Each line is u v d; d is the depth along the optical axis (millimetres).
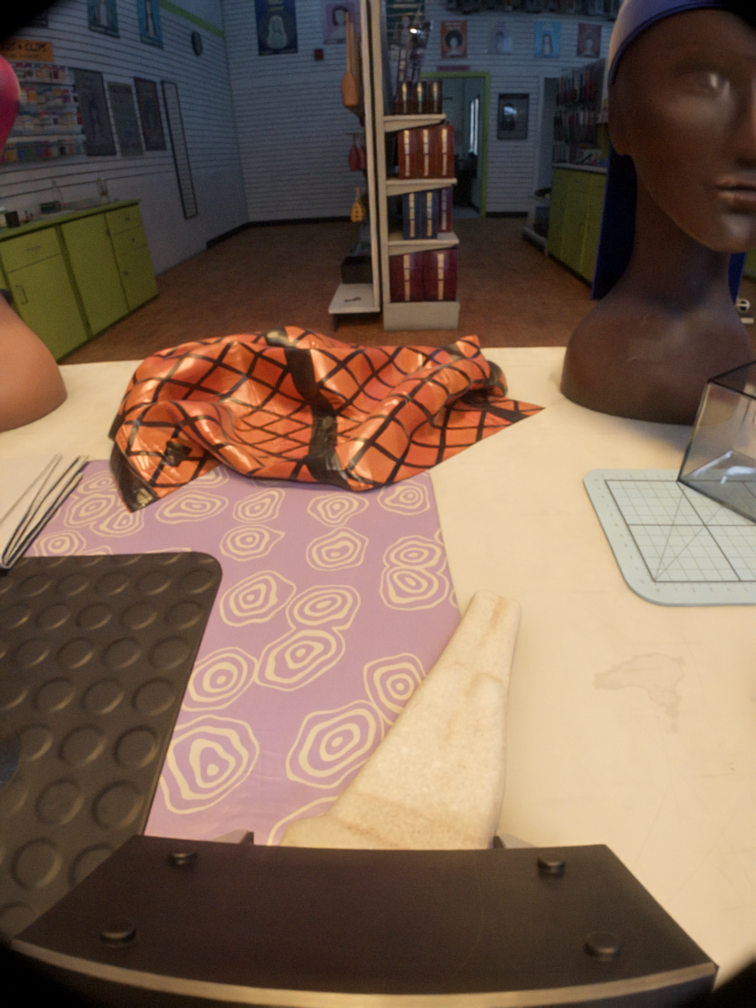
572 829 175
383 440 364
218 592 281
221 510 345
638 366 411
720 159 280
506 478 365
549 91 8470
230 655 246
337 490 360
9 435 458
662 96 287
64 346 3094
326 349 442
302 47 6821
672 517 317
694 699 215
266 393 470
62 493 362
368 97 2542
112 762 198
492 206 8057
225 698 226
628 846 168
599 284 467
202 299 4209
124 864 98
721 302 390
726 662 229
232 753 204
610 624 253
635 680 225
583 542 305
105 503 357
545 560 294
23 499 335
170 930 77
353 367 455
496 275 4509
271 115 7363
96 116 3889
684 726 205
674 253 382
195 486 371
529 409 453
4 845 167
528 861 105
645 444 398
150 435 383
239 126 7450
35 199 3272
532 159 7628
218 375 454
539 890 93
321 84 7112
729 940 137
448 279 3105
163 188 5235
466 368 423
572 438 410
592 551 298
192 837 176
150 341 3317
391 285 3137
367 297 3398
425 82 2522
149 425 384
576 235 4171
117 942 71
